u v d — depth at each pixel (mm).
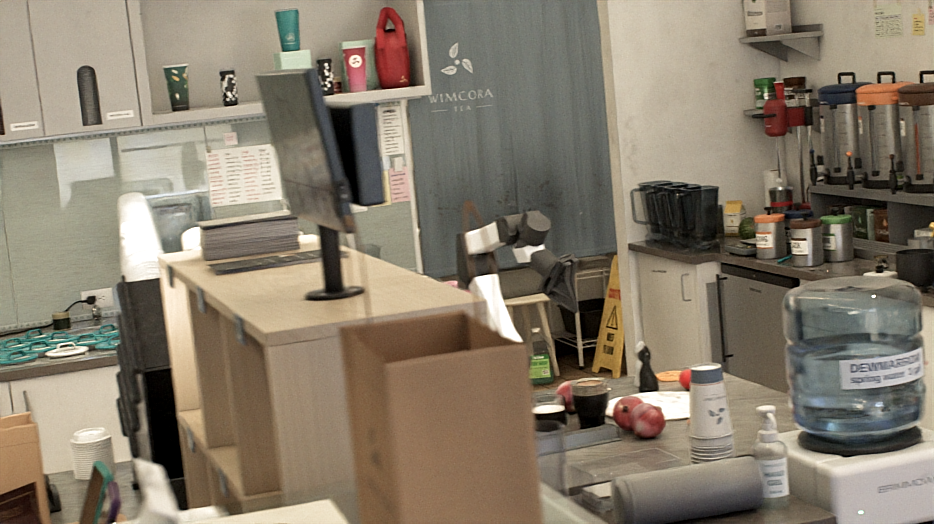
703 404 3228
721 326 6294
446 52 6603
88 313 6225
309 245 2836
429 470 1418
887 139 5933
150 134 6221
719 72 6927
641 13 6789
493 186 6739
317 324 2003
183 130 6257
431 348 1623
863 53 6368
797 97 6555
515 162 6742
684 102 6893
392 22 6132
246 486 2332
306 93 2038
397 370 1397
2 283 6116
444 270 6708
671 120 6884
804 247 5773
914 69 6054
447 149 6659
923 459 3090
